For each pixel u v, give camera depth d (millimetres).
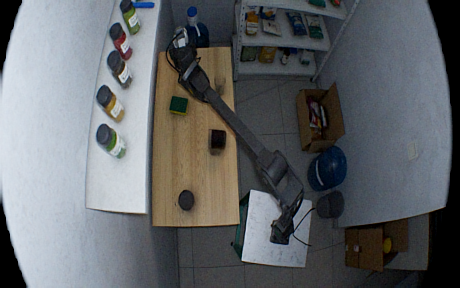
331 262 1715
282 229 896
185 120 1210
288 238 1018
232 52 2203
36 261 238
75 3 399
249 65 2021
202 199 1110
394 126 997
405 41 803
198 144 1180
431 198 630
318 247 1754
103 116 536
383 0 933
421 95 722
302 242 1069
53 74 345
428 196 658
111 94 458
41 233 275
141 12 627
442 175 553
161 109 1222
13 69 204
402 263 1203
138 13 626
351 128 1541
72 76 430
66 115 409
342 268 1696
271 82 2133
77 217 432
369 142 1290
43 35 288
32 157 274
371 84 1226
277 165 637
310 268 1707
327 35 1720
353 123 1507
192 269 1692
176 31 790
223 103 763
